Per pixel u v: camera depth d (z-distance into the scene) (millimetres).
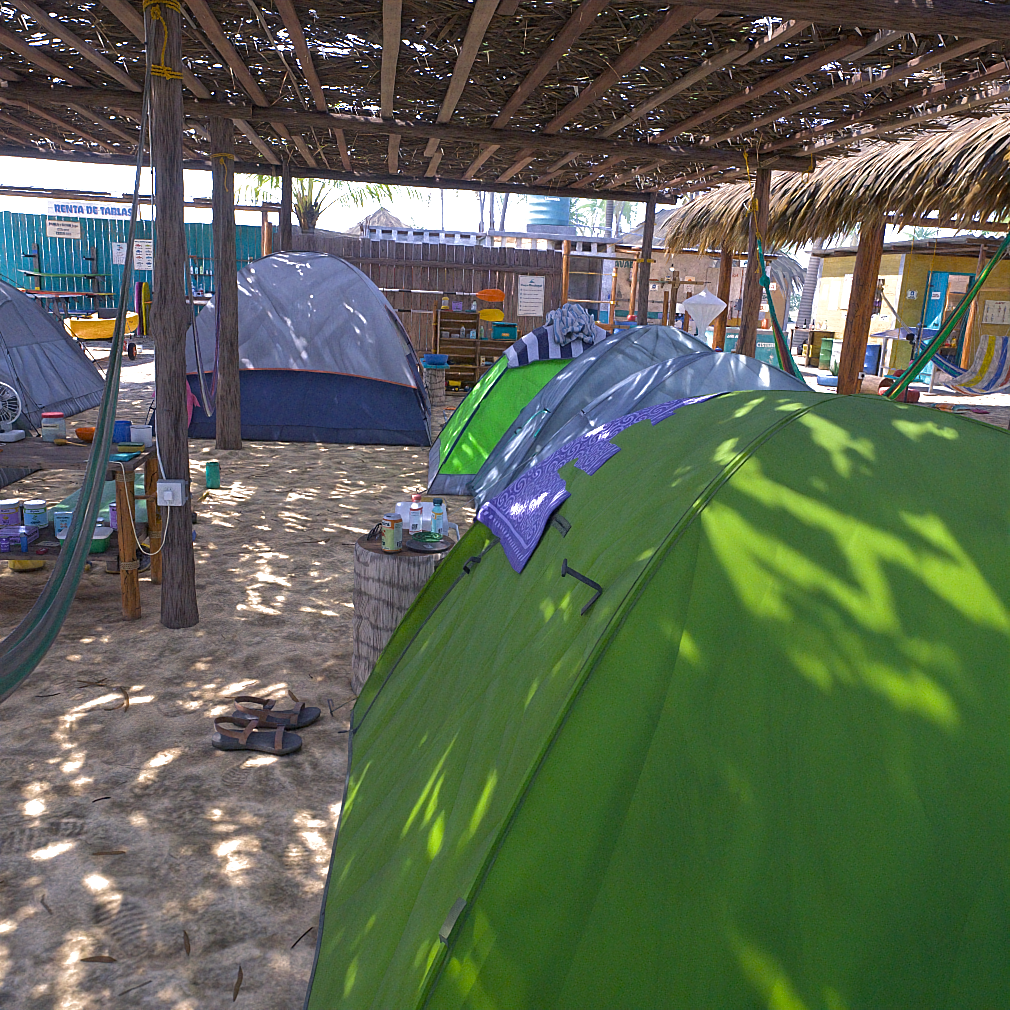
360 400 7727
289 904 2019
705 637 1254
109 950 1852
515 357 6232
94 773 2500
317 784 2502
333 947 1676
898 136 6350
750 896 1162
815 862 1185
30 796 2374
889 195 7032
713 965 1136
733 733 1216
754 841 1180
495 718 1516
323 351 7721
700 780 1191
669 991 1122
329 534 4930
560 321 6346
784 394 1754
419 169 10054
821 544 1351
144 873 2096
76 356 9086
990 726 1267
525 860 1125
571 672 1312
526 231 17830
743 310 7515
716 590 1286
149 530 3950
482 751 1488
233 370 6889
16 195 15067
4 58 5676
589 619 1356
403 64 5128
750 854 1175
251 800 2410
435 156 8551
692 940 1139
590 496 1726
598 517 1601
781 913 1163
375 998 1339
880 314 17665
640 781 1177
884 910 1182
